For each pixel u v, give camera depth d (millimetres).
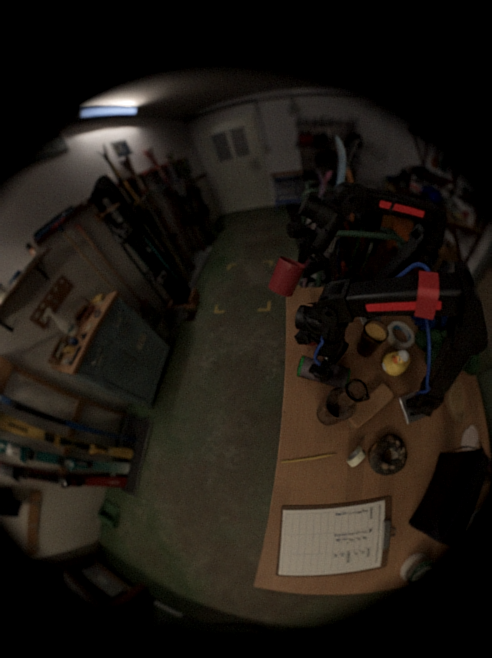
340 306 284
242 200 3200
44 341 845
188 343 1764
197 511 993
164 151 1564
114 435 1190
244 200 3194
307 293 713
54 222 690
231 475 1084
